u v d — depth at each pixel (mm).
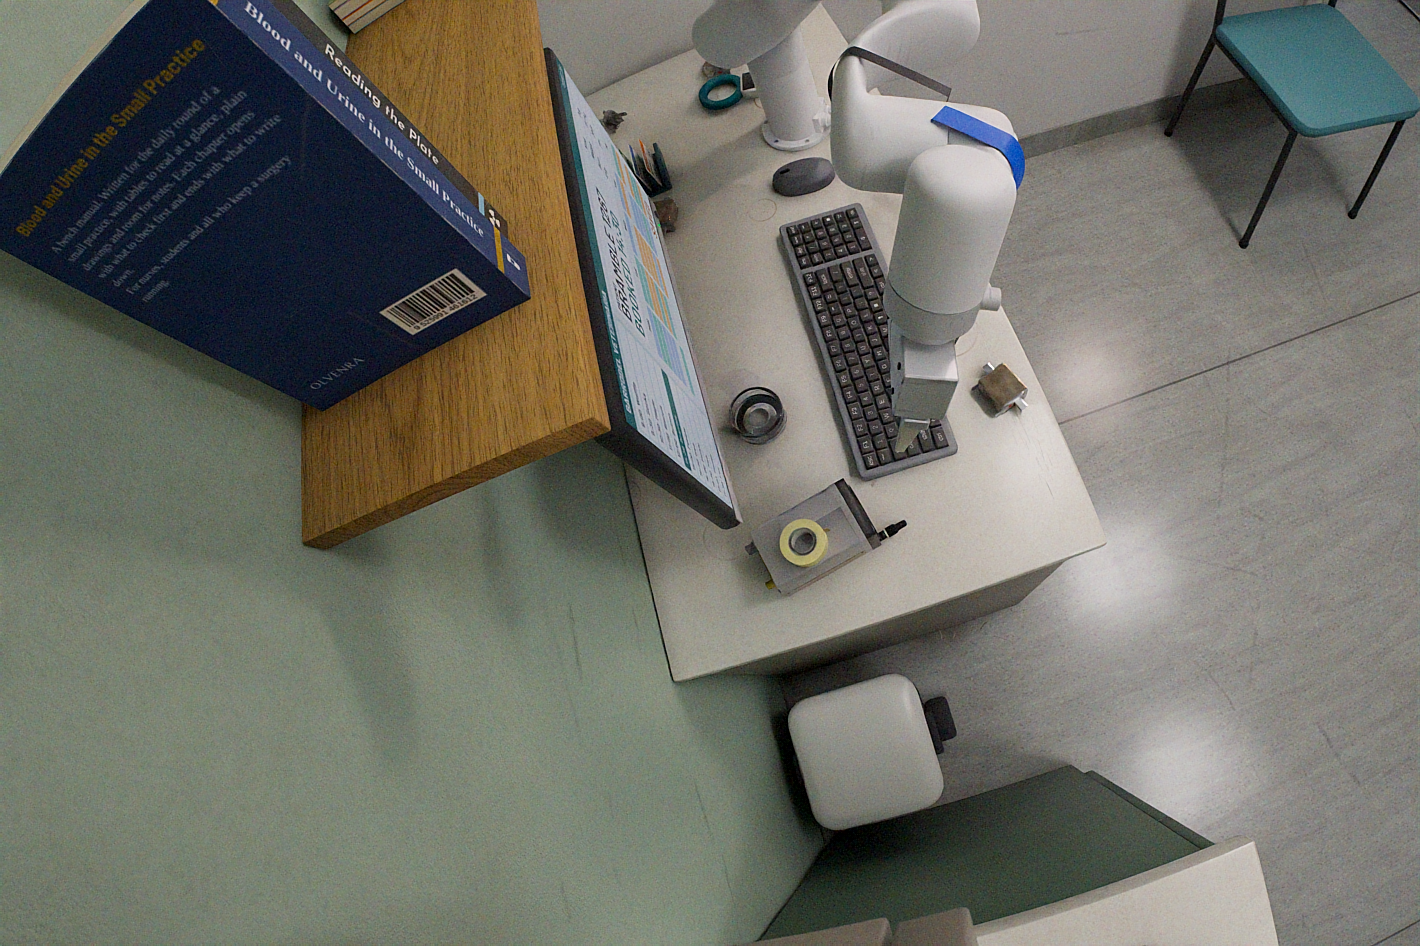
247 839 268
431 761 424
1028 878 739
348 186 258
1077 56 1431
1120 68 1482
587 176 660
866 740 1150
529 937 436
